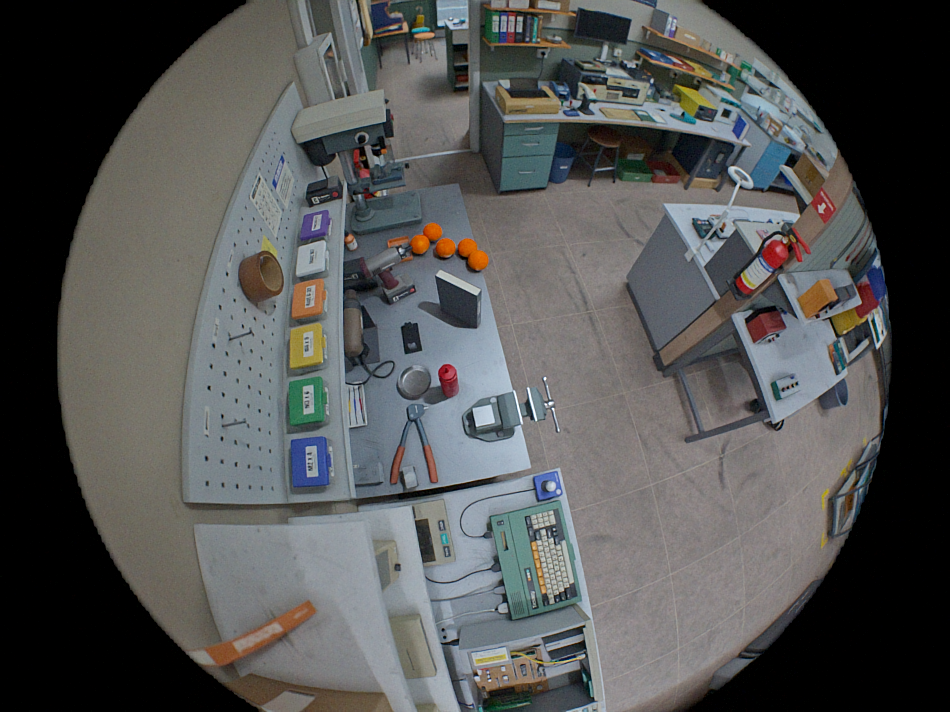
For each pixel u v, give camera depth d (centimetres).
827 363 115.3
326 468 57.6
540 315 215.3
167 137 30.9
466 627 84.8
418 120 315.9
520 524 95.6
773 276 97.8
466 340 113.6
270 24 55.3
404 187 266.7
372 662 27.0
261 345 61.5
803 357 116.9
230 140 52.4
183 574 25.9
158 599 17.7
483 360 110.7
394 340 113.7
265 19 50.3
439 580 93.1
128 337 27.6
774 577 134.3
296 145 88.0
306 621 28.7
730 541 152.5
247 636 17.0
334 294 77.4
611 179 274.7
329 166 133.4
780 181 277.5
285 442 63.1
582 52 196.6
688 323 162.5
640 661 125.6
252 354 57.5
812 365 115.0
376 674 26.3
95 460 17.4
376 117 87.7
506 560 91.0
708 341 149.8
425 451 96.9
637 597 144.7
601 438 183.4
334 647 27.5
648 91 215.1
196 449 36.3
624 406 190.7
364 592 30.8
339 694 23.3
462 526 100.5
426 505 98.7
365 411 102.8
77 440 14.3
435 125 310.1
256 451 52.2
